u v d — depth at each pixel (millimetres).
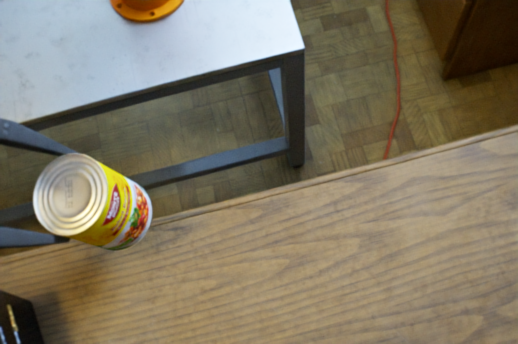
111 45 964
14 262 728
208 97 1527
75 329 700
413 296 693
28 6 997
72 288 715
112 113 1528
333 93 1513
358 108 1498
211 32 961
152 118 1518
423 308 688
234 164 1338
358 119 1489
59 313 706
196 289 708
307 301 698
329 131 1484
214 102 1522
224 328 693
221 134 1495
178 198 1452
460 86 1503
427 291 694
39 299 713
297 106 1137
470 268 699
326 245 716
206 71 941
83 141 1509
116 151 1496
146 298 707
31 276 721
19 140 568
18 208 1322
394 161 743
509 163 734
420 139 1466
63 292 714
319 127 1488
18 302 668
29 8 995
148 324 698
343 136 1478
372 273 703
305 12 1586
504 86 1497
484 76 1508
